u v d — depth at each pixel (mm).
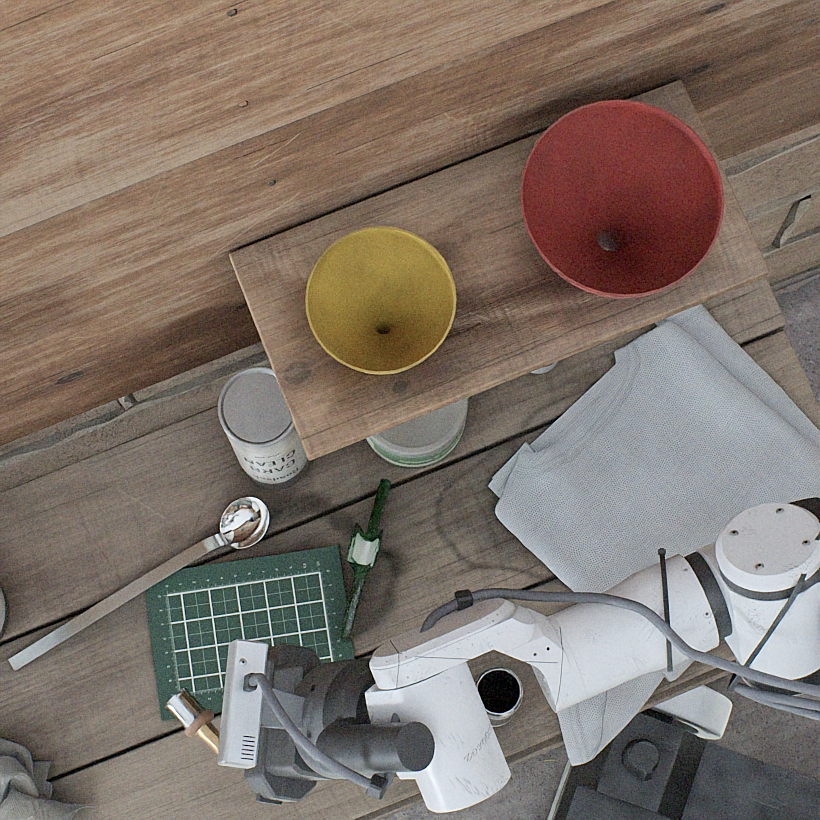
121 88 1125
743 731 2535
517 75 1359
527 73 1363
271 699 1333
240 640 1396
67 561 1744
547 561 1734
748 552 1317
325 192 1430
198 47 1115
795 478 1736
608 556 1732
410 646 1338
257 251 1463
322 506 1754
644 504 1742
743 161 1997
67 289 1405
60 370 1574
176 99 1171
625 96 1490
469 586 1737
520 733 1707
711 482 1746
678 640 1327
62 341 1509
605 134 1433
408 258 1427
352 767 1341
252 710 1386
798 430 1760
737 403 1752
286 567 1739
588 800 2329
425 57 1263
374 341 1447
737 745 2531
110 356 1593
